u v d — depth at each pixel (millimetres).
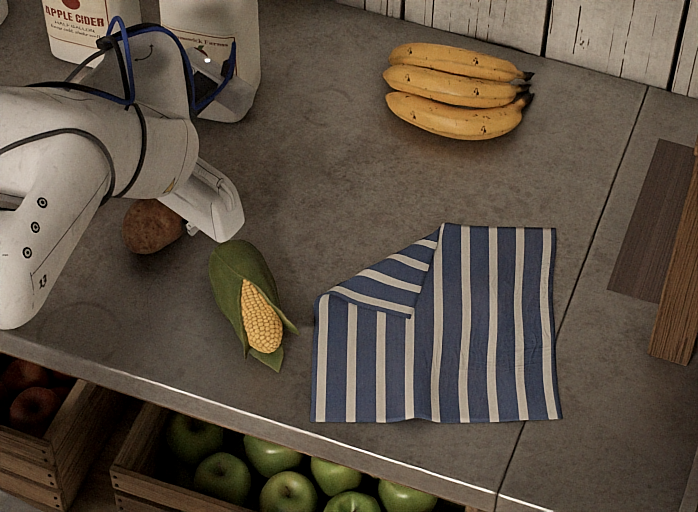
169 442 2112
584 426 1612
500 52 1949
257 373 1652
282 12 1992
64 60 1939
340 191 1807
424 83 1840
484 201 1799
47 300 1710
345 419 1615
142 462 2111
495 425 1613
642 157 1841
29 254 1152
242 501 2079
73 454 2148
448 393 1635
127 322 1692
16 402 2124
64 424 2086
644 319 1696
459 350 1669
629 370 1655
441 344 1674
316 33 1968
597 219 1783
